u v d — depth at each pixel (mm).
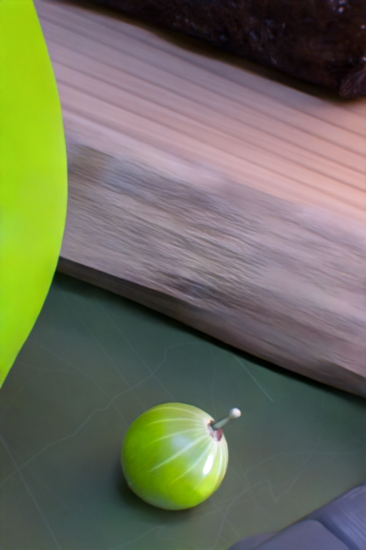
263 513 259
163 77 307
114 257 287
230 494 261
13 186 181
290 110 310
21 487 249
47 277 202
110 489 254
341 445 280
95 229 287
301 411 286
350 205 285
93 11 324
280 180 285
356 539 105
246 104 307
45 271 200
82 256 288
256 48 313
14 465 253
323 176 291
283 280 281
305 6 301
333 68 311
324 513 107
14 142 180
